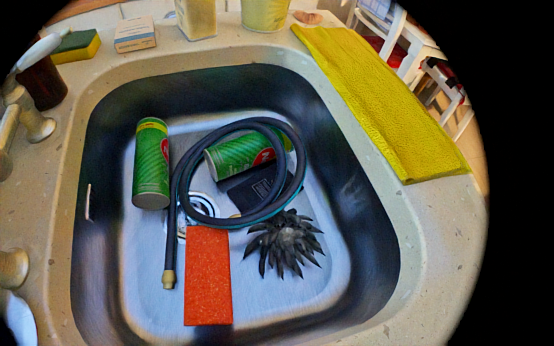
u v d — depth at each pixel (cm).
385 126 29.8
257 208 38.9
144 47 38.3
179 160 46.3
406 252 25.1
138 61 37.8
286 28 43.0
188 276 32.9
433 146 28.3
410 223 24.8
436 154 27.8
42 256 21.5
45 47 20.2
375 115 30.7
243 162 41.8
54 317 19.5
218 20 44.1
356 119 31.2
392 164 26.3
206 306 31.0
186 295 31.7
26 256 20.9
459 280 20.6
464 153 147.0
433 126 30.4
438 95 178.6
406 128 29.8
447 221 23.8
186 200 40.3
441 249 22.3
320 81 37.8
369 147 29.7
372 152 29.4
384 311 22.2
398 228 26.9
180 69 41.2
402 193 25.7
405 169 25.3
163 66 39.9
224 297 31.5
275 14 38.0
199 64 41.2
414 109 31.9
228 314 30.4
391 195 27.4
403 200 25.5
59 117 30.6
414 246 23.9
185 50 38.4
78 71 36.1
